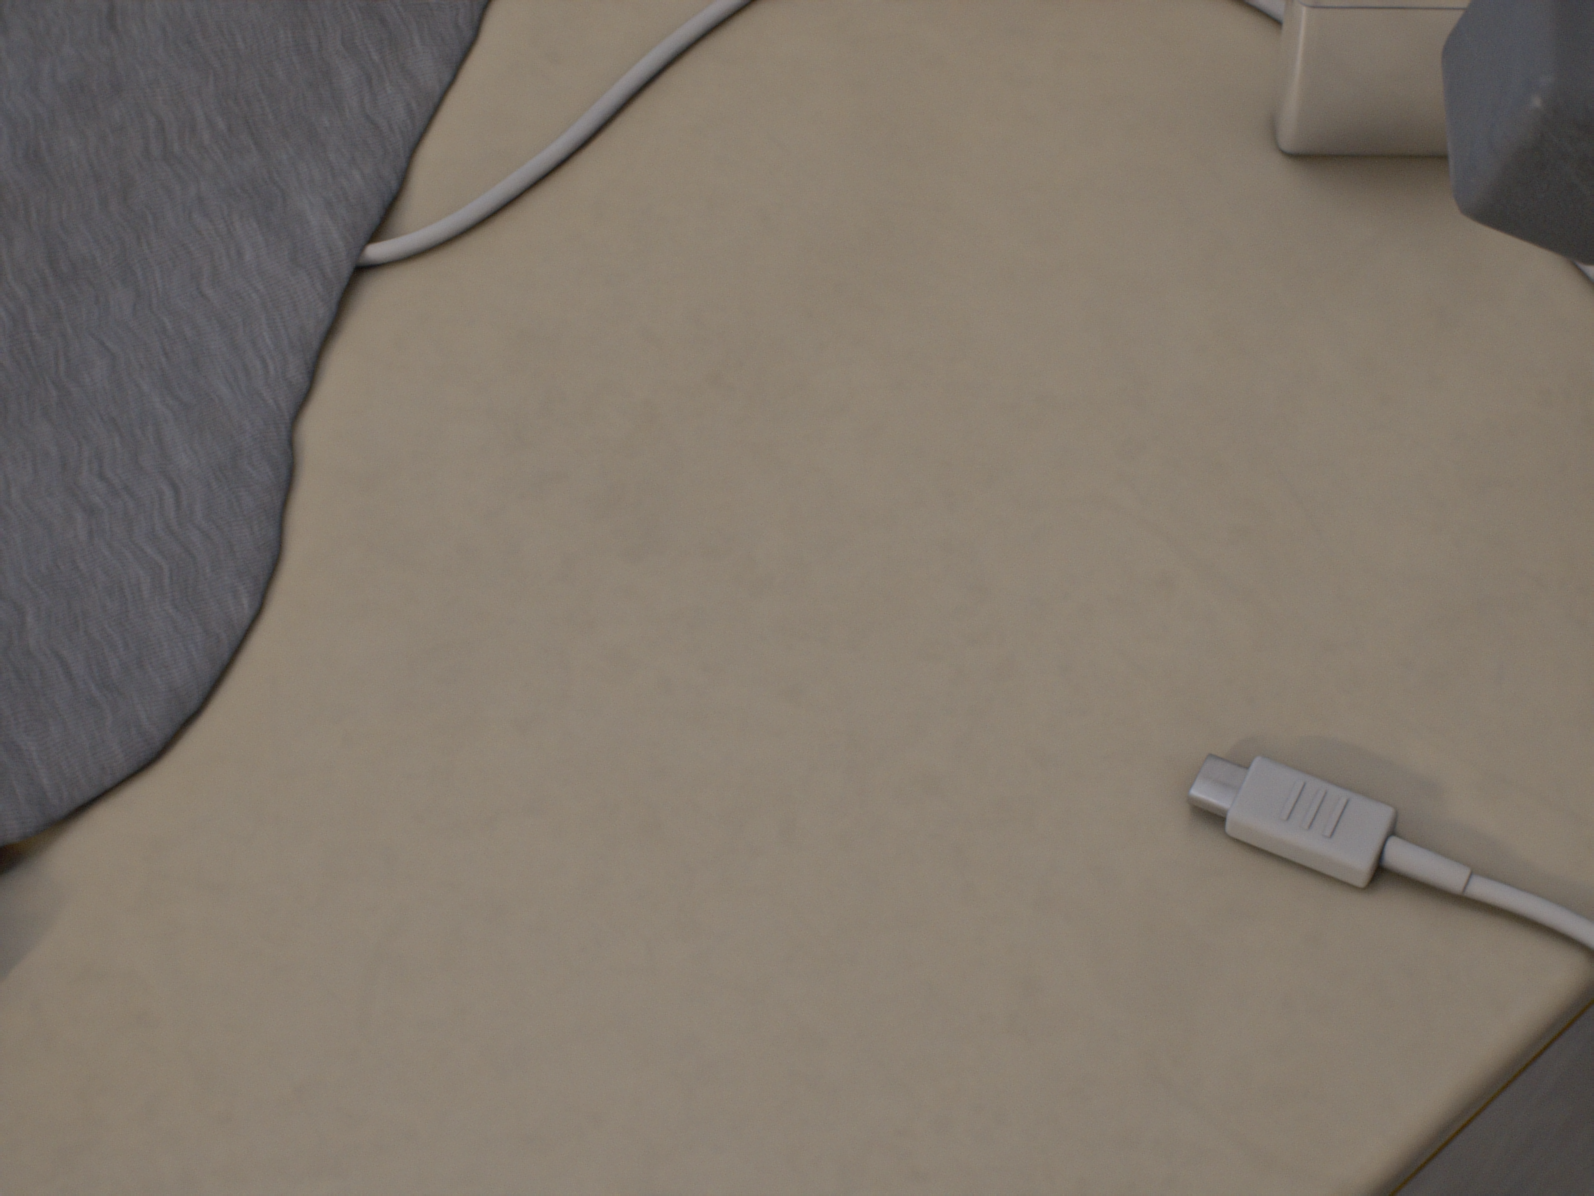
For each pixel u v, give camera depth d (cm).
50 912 57.2
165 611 60.0
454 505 61.6
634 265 64.4
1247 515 61.5
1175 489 61.8
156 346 63.1
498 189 64.9
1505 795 58.5
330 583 60.7
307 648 60.0
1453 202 65.3
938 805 58.4
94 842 57.9
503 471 62.0
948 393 62.9
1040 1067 55.8
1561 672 59.8
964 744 59.0
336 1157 54.9
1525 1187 66.8
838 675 59.7
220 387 62.6
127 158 64.9
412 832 58.1
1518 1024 56.2
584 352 63.4
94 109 65.3
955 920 57.2
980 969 56.7
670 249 64.6
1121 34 67.5
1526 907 56.9
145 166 64.9
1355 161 65.8
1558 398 62.9
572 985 56.6
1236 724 59.2
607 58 67.1
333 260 63.9
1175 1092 55.6
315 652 59.9
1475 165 36.6
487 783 58.6
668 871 57.7
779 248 64.6
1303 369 63.2
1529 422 62.6
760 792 58.5
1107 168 65.7
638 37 67.4
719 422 62.5
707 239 64.8
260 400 62.5
